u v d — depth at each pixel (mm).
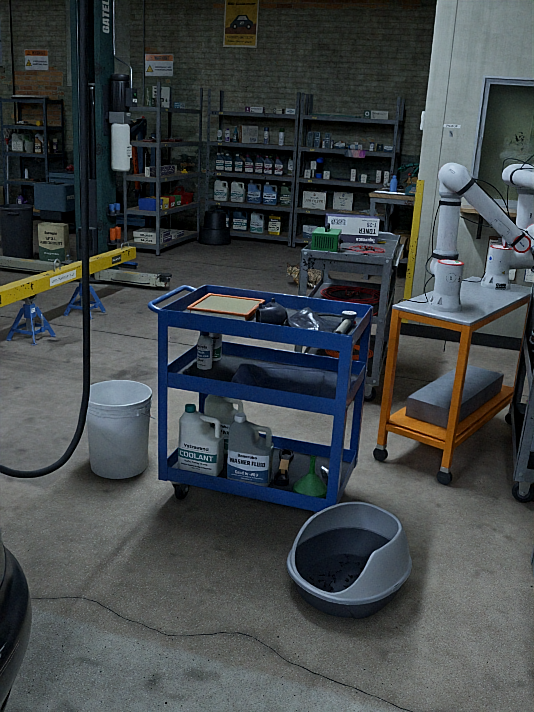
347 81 8499
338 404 2501
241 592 2390
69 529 2694
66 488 2986
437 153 4956
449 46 4717
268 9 8520
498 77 4681
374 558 2237
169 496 2971
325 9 8321
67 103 9732
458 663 2109
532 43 4553
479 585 2485
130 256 6044
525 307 5091
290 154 8990
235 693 1959
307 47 8518
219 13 8716
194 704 1912
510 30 4570
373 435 3657
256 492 2727
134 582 2410
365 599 2226
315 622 2262
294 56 8600
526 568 2594
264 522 2817
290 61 8633
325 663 2088
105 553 2560
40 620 2198
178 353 4747
